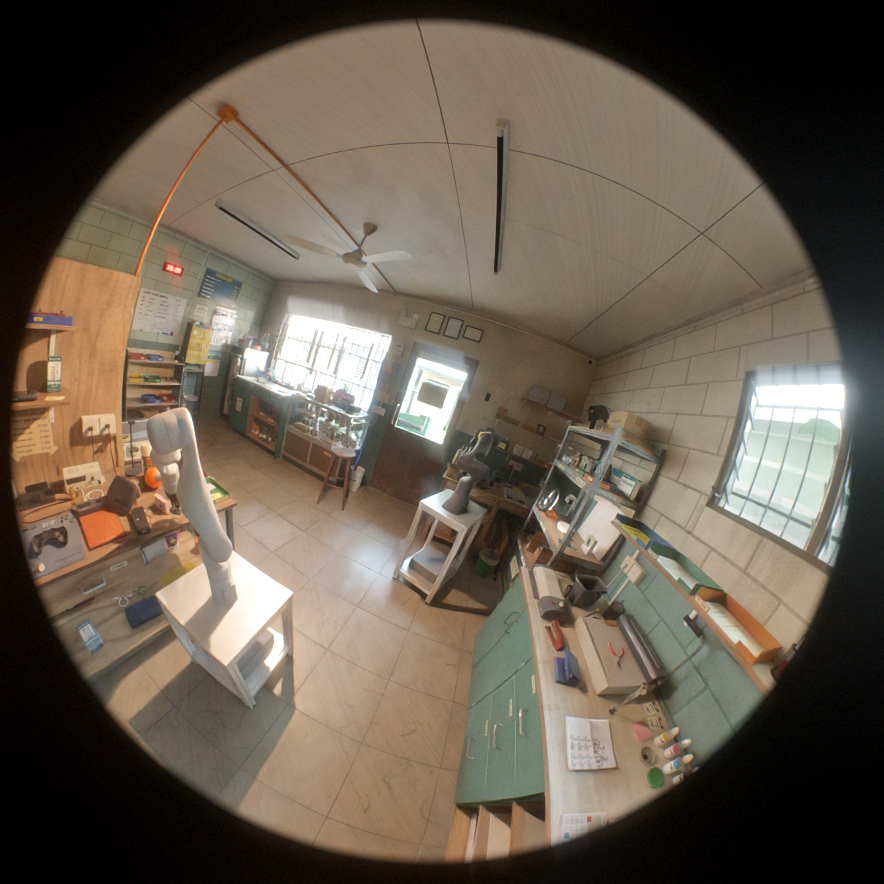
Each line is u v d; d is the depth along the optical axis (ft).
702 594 1.290
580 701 1.422
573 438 8.418
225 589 1.805
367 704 2.496
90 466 1.323
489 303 7.534
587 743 0.891
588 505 3.846
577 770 0.651
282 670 2.495
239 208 3.678
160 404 6.223
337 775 1.183
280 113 1.134
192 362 7.407
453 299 8.282
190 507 1.318
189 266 5.603
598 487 3.767
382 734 2.037
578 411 8.408
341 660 3.166
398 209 3.795
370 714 2.332
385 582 5.616
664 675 1.269
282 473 8.697
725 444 1.994
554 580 3.431
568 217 2.605
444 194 3.071
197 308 6.997
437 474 9.969
